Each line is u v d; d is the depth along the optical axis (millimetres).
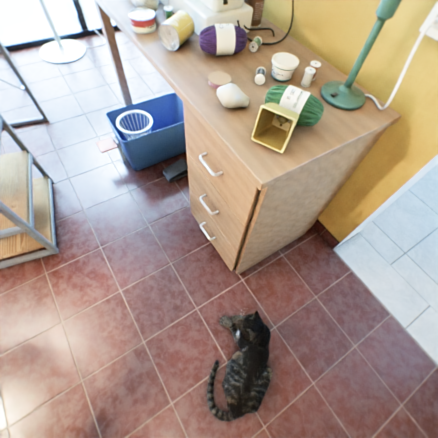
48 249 1193
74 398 968
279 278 1264
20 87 1793
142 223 1361
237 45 801
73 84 1905
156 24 915
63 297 1145
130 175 1516
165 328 1113
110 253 1264
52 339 1060
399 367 1103
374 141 825
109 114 1430
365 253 1370
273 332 1136
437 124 729
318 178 800
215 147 739
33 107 1749
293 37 997
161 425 947
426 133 762
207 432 946
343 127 702
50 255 1237
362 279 1294
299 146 651
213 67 803
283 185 684
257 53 866
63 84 1897
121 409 961
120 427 935
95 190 1444
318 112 633
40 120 1673
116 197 1431
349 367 1089
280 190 700
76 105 1791
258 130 644
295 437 958
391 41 733
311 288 1250
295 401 1014
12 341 1046
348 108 734
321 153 644
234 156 633
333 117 721
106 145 1410
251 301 1197
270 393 1021
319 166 724
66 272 1202
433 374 1100
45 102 1783
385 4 566
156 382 1012
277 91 644
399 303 1246
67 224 1326
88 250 1264
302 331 1147
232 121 680
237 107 701
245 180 674
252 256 1122
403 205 1556
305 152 642
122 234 1320
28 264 1208
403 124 804
